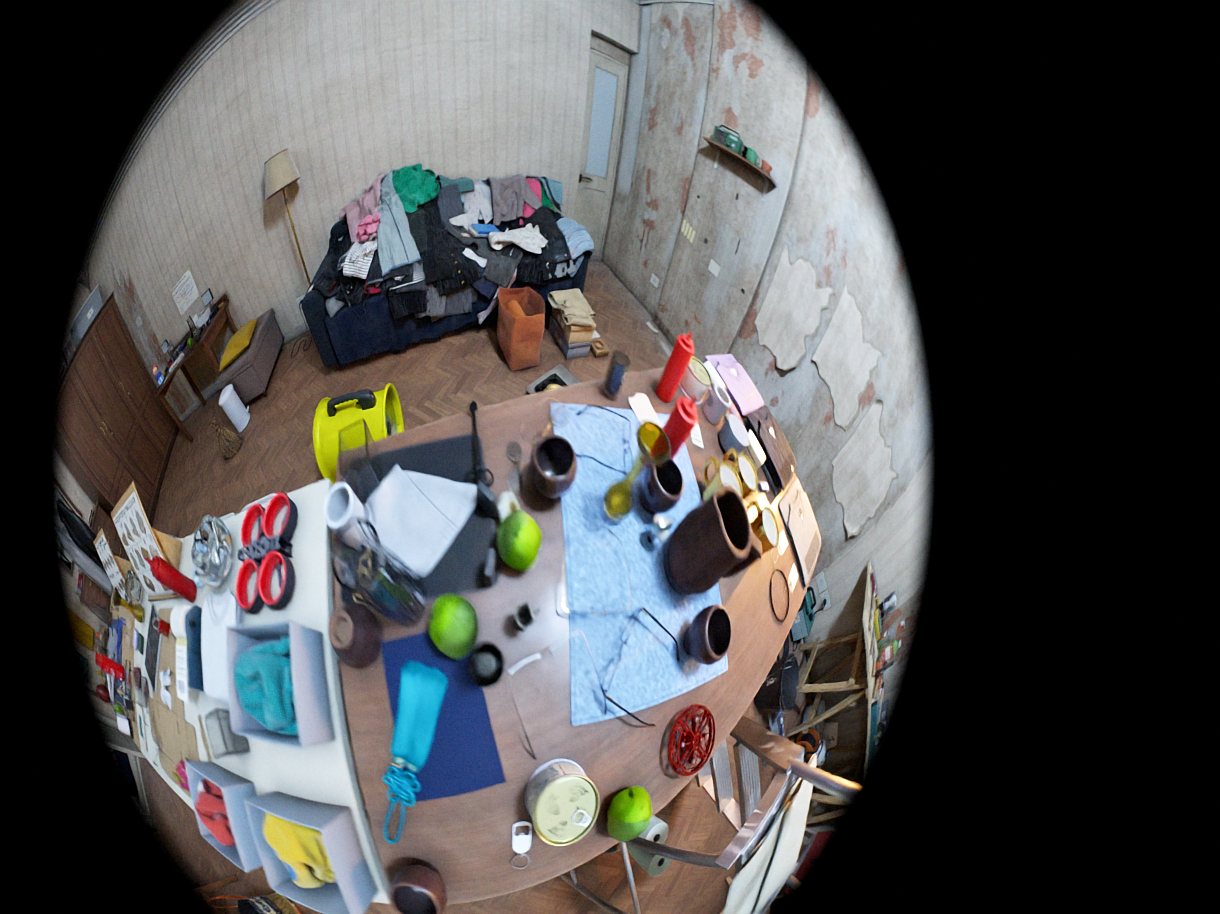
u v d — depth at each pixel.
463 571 0.454
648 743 0.301
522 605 0.381
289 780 0.238
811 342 0.656
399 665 0.379
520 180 1.672
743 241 0.957
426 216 1.566
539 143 1.659
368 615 0.373
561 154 1.756
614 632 0.398
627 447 0.572
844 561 0.460
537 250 1.647
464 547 0.474
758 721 0.648
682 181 1.286
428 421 1.591
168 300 0.890
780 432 0.574
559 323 1.822
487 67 1.075
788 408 0.969
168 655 0.237
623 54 0.933
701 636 0.310
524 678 0.376
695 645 0.319
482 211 1.788
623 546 0.468
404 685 0.357
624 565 0.452
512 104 1.359
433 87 1.123
